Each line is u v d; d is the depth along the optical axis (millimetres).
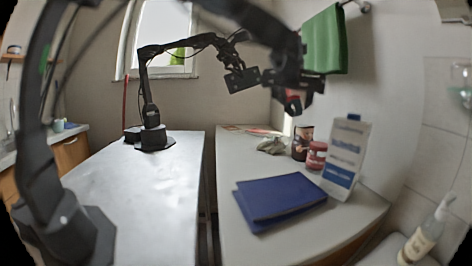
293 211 243
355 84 366
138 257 112
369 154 308
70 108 774
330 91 489
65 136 470
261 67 1071
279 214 236
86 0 81
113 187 255
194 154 537
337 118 285
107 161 364
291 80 291
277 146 593
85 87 798
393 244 106
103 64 814
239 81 514
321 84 263
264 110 1133
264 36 165
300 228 206
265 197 280
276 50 188
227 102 1072
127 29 874
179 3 92
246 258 151
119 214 183
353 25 325
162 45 507
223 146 635
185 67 1046
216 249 795
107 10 703
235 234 200
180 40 503
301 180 340
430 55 103
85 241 67
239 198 290
